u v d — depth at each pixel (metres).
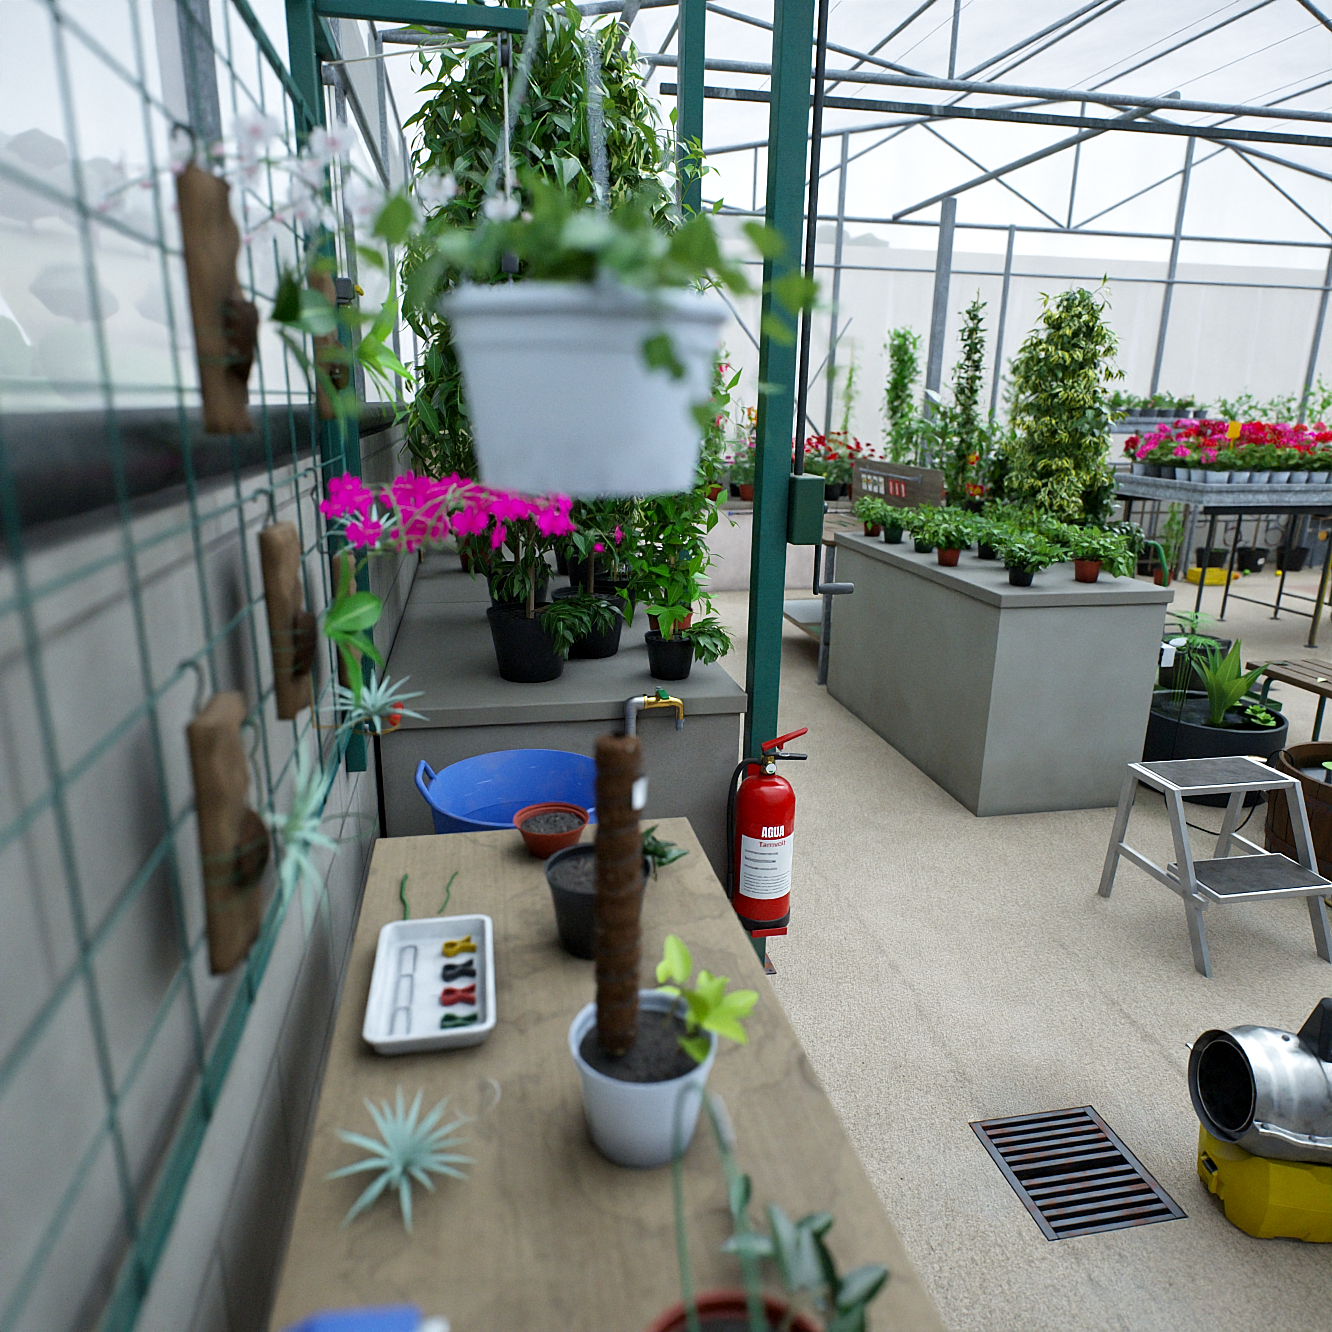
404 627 2.902
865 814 3.509
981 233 8.093
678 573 2.315
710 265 0.550
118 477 0.587
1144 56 7.095
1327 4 6.038
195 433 0.858
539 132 2.020
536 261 0.578
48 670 0.558
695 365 0.548
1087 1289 1.633
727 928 1.272
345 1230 0.803
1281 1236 1.744
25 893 0.521
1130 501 6.407
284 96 1.183
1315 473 5.754
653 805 2.343
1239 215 8.501
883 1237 0.804
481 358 0.535
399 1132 0.863
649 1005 0.957
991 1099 2.077
